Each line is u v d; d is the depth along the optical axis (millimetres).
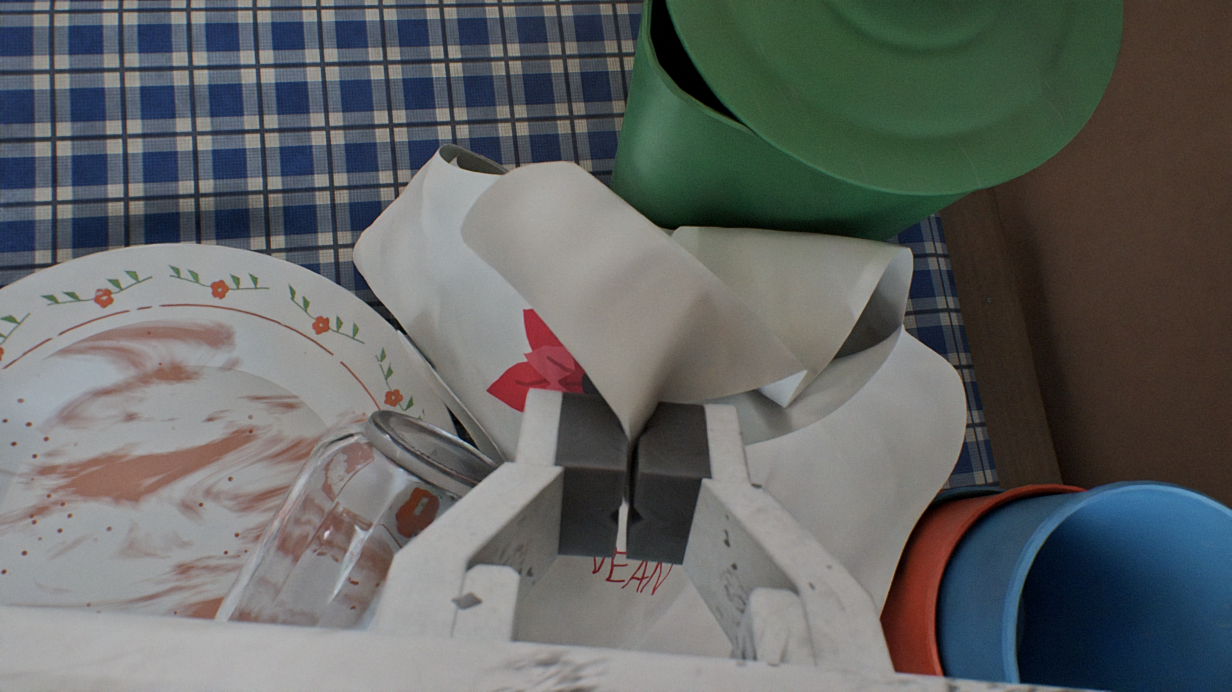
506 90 387
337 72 376
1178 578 210
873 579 227
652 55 189
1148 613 222
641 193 263
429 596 78
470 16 391
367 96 376
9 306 314
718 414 108
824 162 187
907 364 235
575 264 105
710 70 188
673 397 115
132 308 324
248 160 363
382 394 330
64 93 356
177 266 327
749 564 91
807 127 187
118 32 364
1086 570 239
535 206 109
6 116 351
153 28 367
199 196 356
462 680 64
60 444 324
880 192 196
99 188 351
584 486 99
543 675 65
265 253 355
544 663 66
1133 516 206
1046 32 200
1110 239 693
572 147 387
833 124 189
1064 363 760
